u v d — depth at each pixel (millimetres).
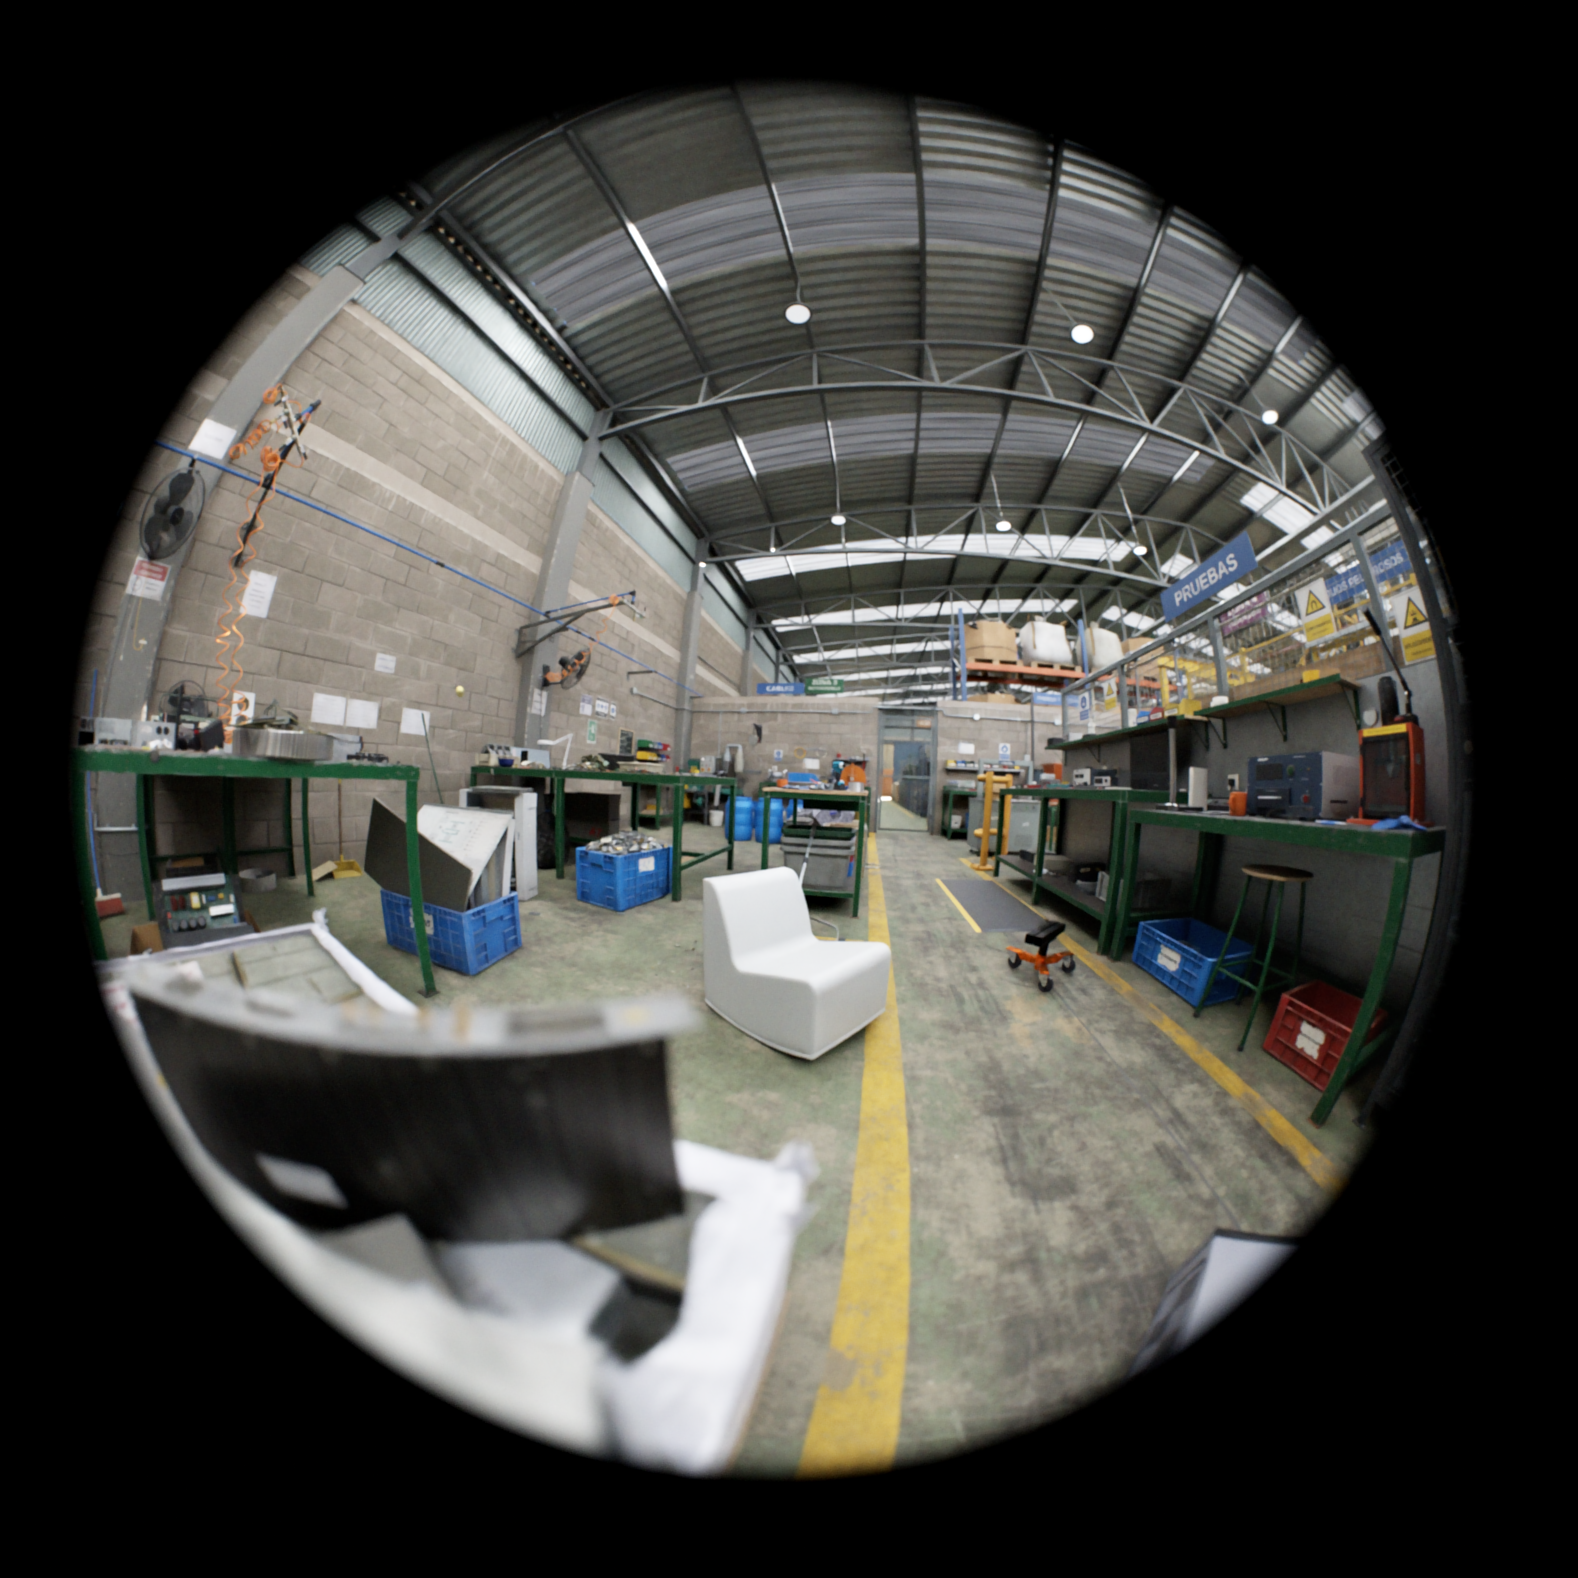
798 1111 848
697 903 2725
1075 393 3488
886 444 5565
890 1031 1235
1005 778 4541
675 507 6955
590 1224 177
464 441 2477
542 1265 130
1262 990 594
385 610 2279
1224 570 1179
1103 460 4772
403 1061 134
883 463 6094
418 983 1098
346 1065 112
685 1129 754
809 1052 1023
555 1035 202
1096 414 2726
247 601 1049
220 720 401
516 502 3429
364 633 2128
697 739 8328
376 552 2037
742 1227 203
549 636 3825
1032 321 2384
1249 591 1019
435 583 2726
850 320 3082
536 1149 169
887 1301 287
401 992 999
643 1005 247
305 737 651
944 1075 959
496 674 3687
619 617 5837
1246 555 975
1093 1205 365
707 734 8281
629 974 1582
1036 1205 426
